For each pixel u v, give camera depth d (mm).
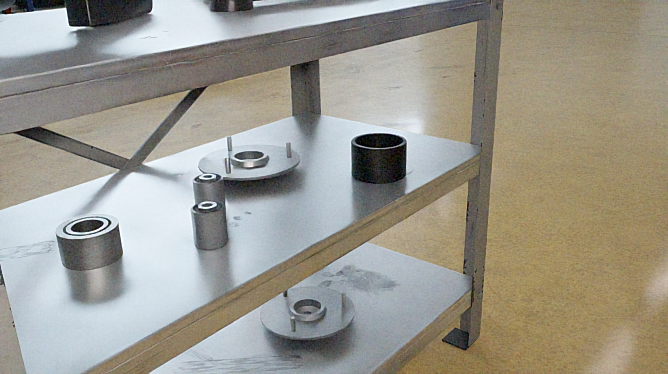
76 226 703
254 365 910
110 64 479
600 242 1505
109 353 543
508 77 3192
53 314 601
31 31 638
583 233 1551
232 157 935
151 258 701
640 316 1216
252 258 696
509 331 1181
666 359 1094
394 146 882
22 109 435
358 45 707
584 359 1099
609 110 2579
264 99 2879
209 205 722
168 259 698
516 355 1114
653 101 2696
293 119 1212
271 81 3227
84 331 574
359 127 1153
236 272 668
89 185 912
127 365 553
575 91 2890
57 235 675
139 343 558
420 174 924
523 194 1786
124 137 2380
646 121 2423
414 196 875
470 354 1119
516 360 1101
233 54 570
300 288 1070
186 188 893
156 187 899
